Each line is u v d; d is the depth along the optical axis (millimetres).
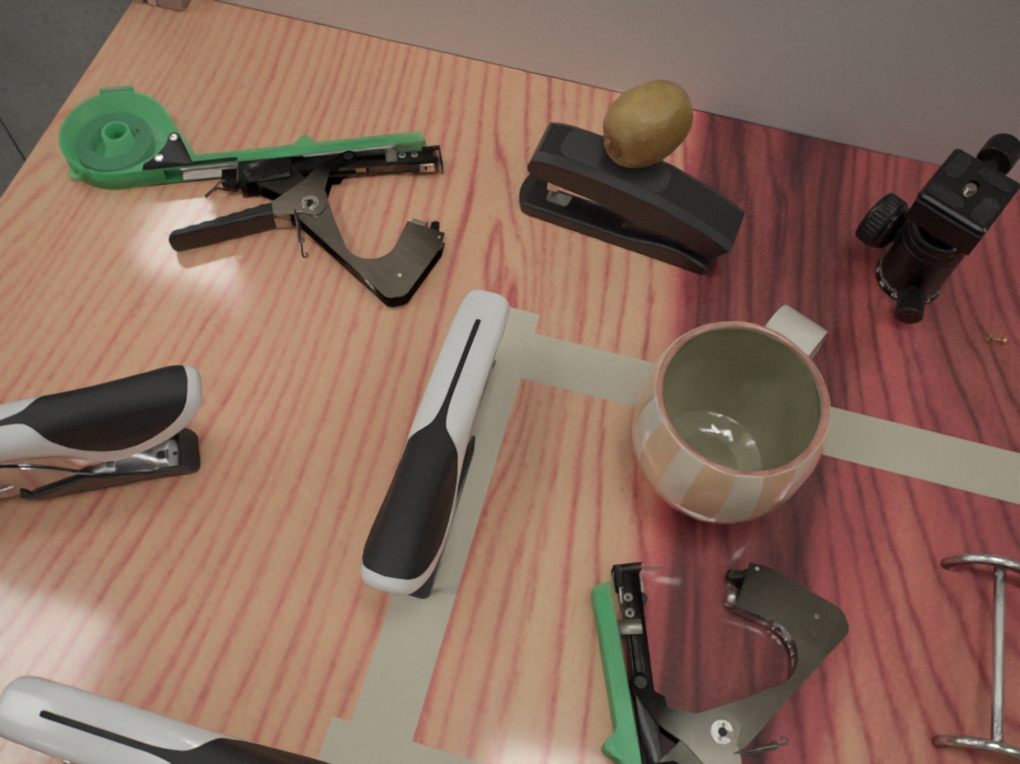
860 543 514
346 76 663
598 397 550
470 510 515
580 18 618
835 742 465
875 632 491
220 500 514
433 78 665
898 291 583
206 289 577
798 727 468
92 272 581
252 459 526
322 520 511
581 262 595
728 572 493
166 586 491
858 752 463
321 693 469
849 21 566
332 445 531
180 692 467
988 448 543
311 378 551
